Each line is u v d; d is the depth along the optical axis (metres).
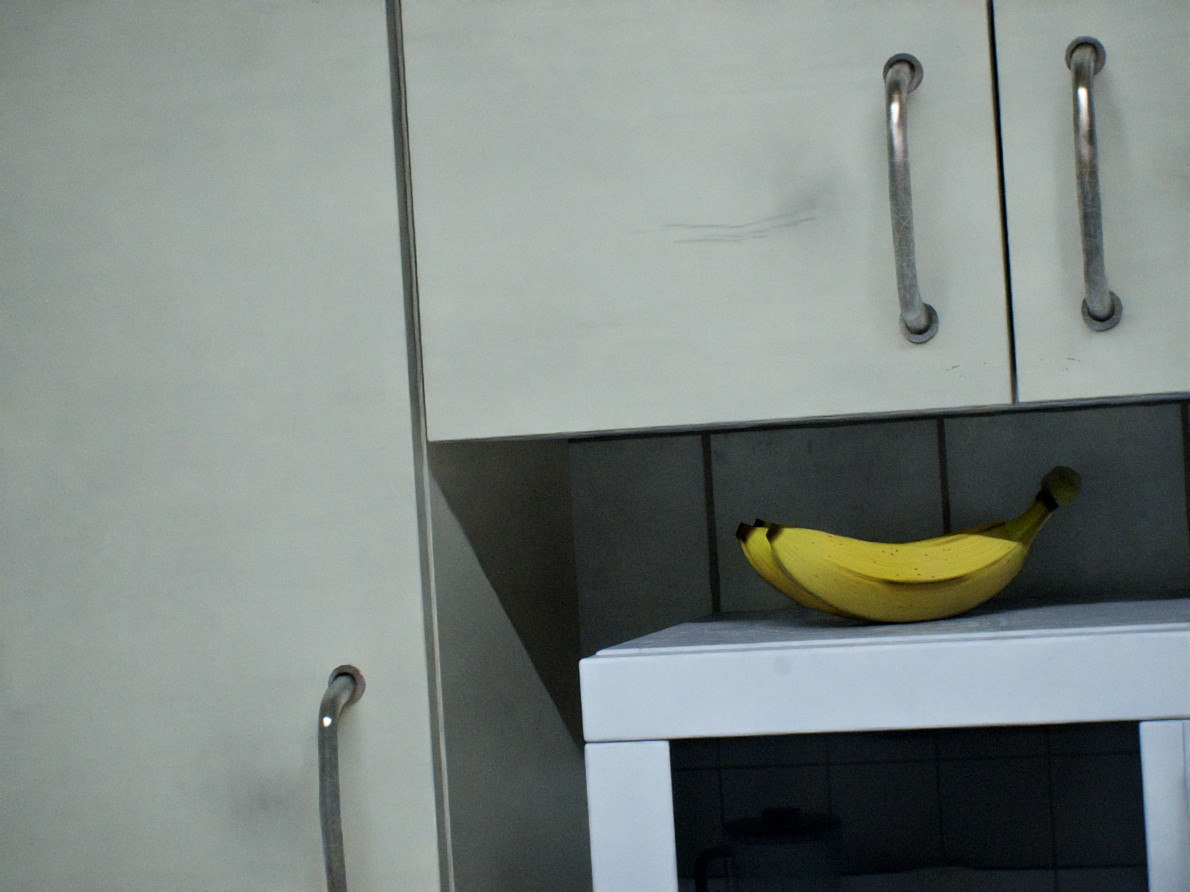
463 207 1.567
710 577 1.875
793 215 1.525
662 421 1.543
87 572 1.621
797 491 1.861
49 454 1.626
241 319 1.598
